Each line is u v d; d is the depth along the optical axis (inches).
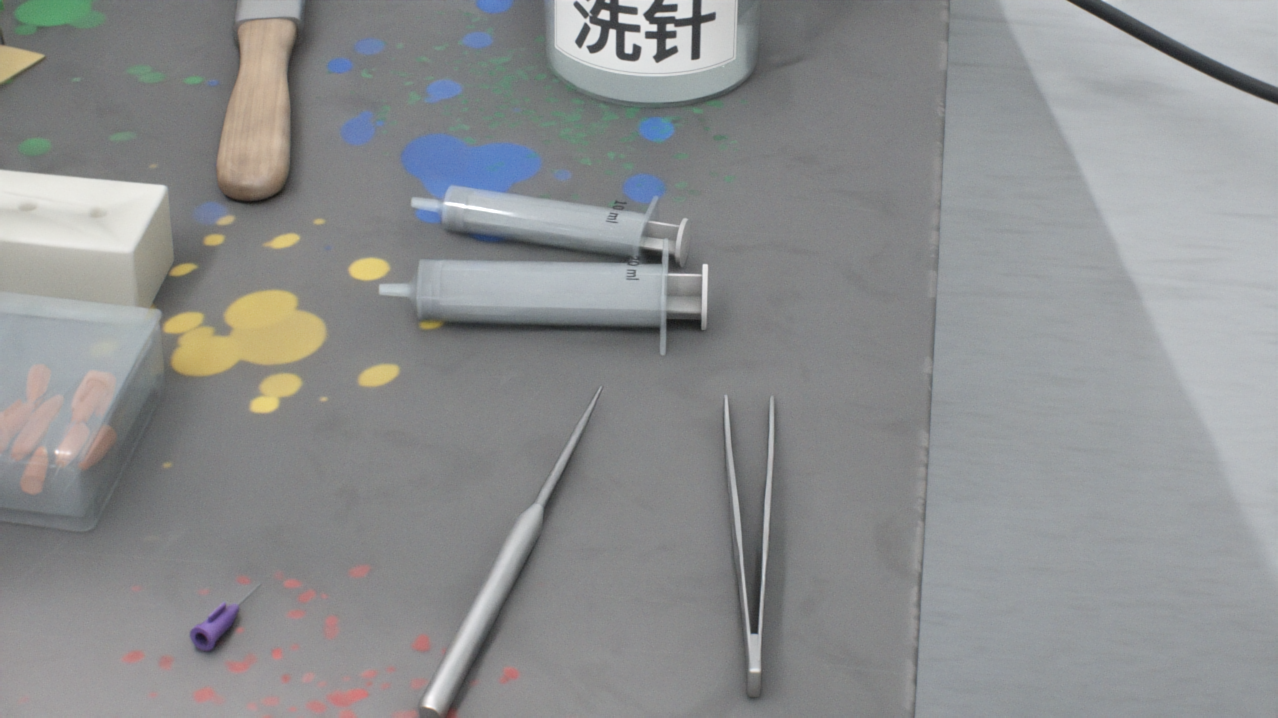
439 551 31.58
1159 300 49.25
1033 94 47.32
